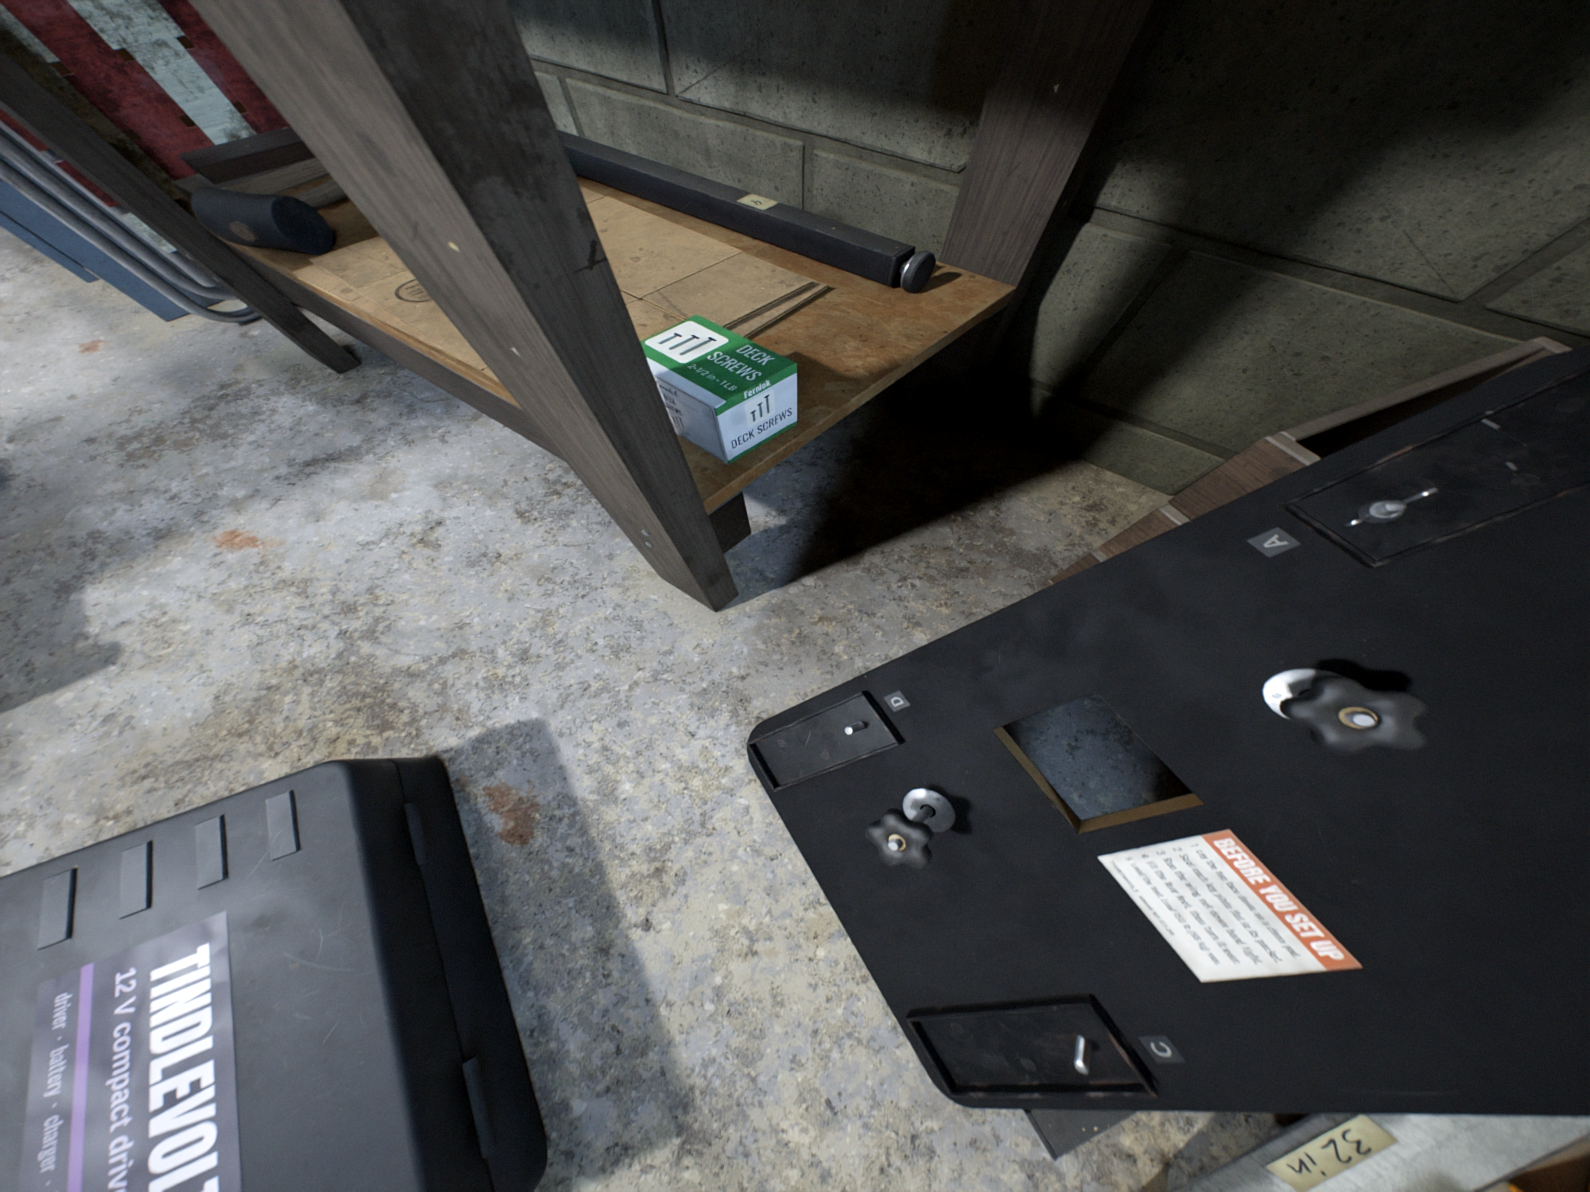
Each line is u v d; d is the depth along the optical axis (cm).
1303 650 26.8
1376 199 34.1
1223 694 28.5
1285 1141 30.5
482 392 46.4
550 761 48.5
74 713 51.5
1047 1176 34.4
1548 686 22.4
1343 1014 25.0
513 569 59.5
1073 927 31.5
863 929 39.1
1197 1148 35.0
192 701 52.0
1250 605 28.1
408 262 19.9
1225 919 27.7
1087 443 64.1
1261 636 27.8
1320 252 37.7
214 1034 30.4
